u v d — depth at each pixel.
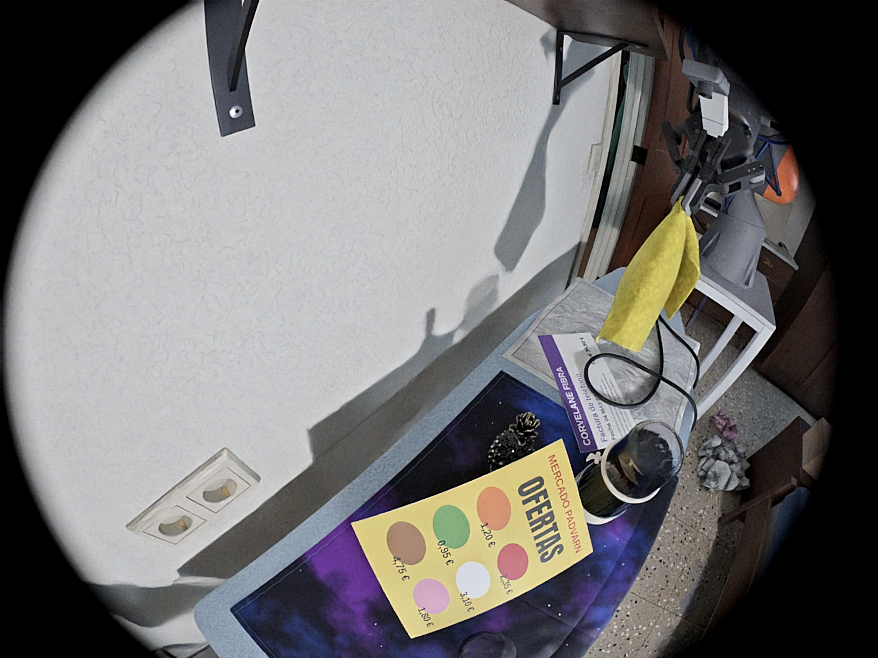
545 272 0.713
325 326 0.284
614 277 0.626
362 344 0.338
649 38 0.177
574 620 0.209
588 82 0.416
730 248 0.582
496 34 0.218
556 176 0.502
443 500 0.256
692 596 0.649
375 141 0.216
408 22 0.158
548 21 0.237
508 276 0.549
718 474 0.937
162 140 0.107
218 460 0.242
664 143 1.125
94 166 0.082
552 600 0.231
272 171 0.172
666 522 0.931
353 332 0.318
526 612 0.225
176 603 0.260
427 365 0.481
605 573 0.242
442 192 0.308
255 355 0.237
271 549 0.275
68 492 0.118
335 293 0.273
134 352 0.151
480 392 0.426
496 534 0.255
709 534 0.828
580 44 0.328
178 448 0.207
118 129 0.082
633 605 0.711
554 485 0.276
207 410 0.220
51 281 0.087
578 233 0.796
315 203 0.211
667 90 0.863
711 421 1.231
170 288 0.157
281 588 0.242
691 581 0.702
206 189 0.145
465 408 0.409
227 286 0.190
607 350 0.474
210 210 0.154
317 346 0.288
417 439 0.380
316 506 0.441
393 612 0.233
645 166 1.132
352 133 0.197
